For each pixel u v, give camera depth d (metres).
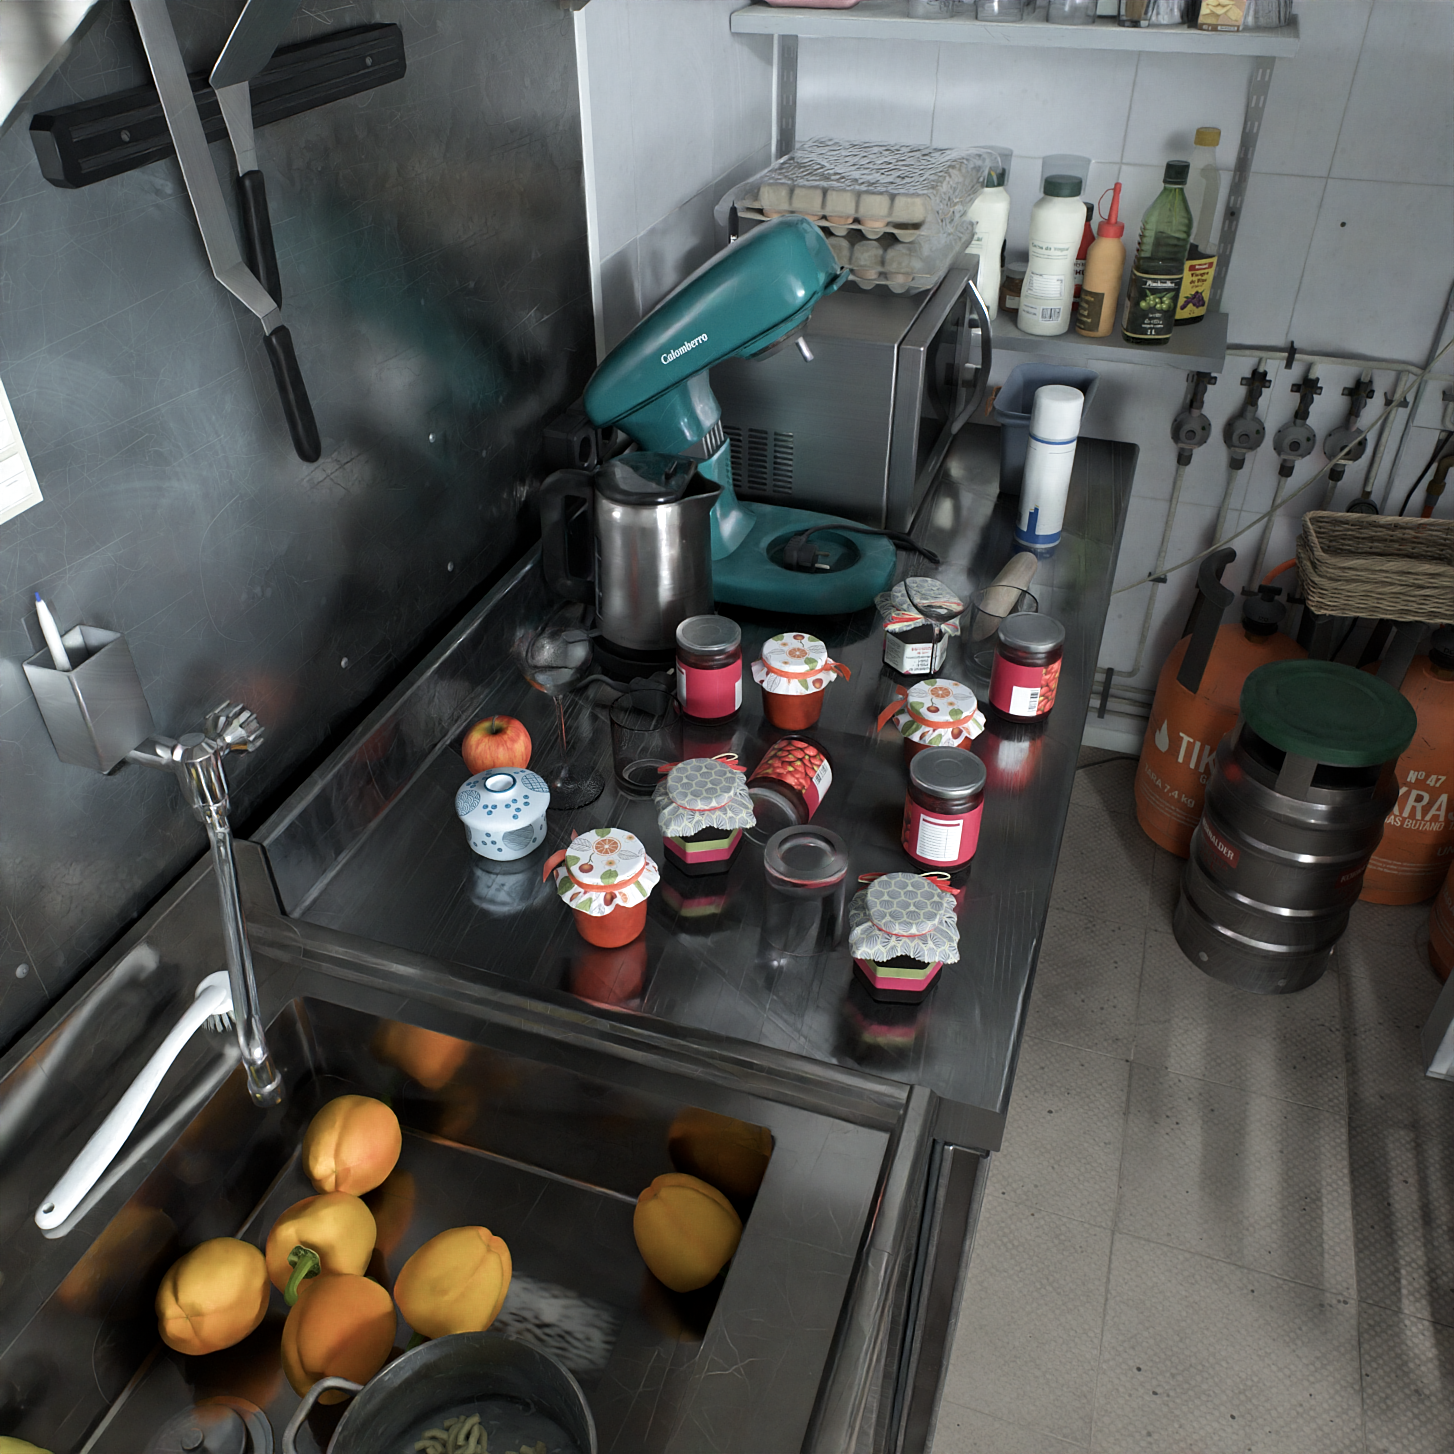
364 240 1.225
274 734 1.239
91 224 0.915
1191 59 2.057
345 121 1.164
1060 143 2.188
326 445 1.229
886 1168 0.983
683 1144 1.088
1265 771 2.037
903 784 1.381
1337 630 2.512
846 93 2.256
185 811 1.135
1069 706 1.495
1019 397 1.984
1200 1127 2.029
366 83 1.150
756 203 1.813
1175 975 2.289
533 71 1.468
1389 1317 1.776
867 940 1.078
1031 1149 1.999
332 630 1.299
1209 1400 1.686
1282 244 2.163
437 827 1.329
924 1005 1.130
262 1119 1.142
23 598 0.921
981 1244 1.869
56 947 1.018
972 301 1.923
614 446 1.911
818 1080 1.050
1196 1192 1.935
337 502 1.264
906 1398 1.349
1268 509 2.423
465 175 1.373
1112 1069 2.122
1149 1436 1.650
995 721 1.473
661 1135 1.092
